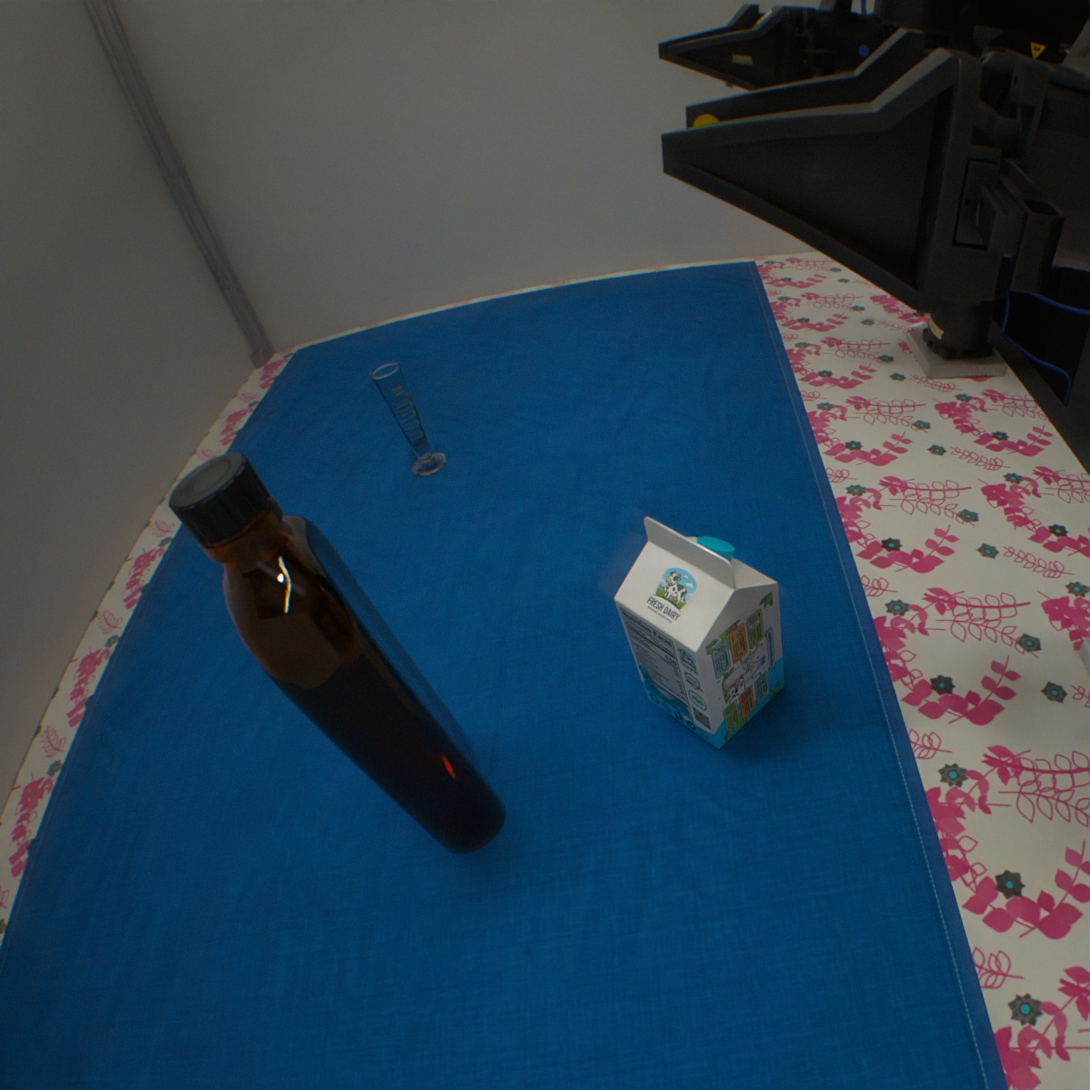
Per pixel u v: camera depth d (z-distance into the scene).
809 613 0.428
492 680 0.402
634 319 0.664
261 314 0.656
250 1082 0.279
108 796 0.361
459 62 0.496
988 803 0.360
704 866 0.340
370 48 0.455
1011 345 0.638
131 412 0.486
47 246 0.346
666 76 0.561
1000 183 0.129
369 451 0.547
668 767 0.370
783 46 0.318
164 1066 0.278
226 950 0.312
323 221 0.592
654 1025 0.301
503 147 0.587
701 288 0.706
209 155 0.480
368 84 0.485
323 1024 0.295
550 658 0.410
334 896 0.329
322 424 0.583
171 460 0.550
